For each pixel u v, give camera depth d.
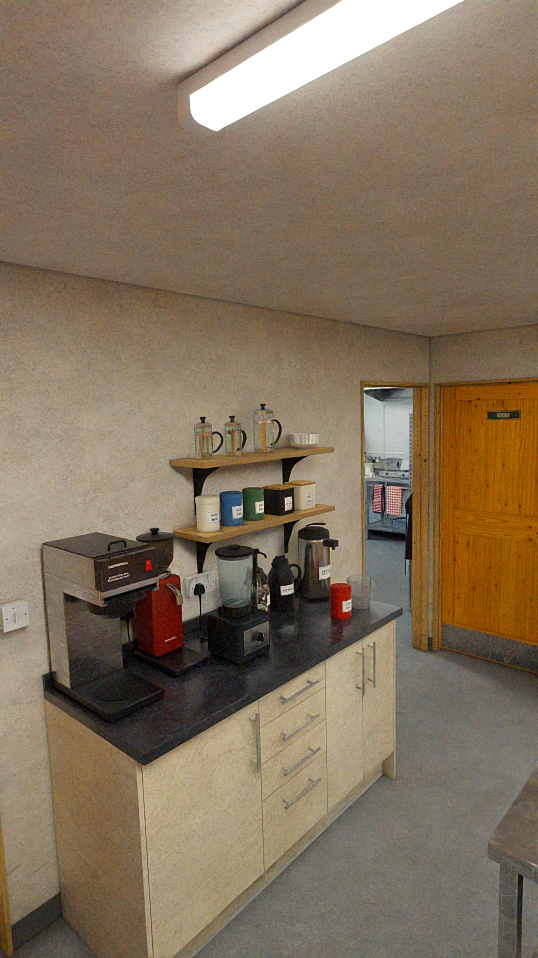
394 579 6.040
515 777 2.774
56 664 1.924
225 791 1.882
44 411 1.911
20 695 1.908
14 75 0.817
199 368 2.413
